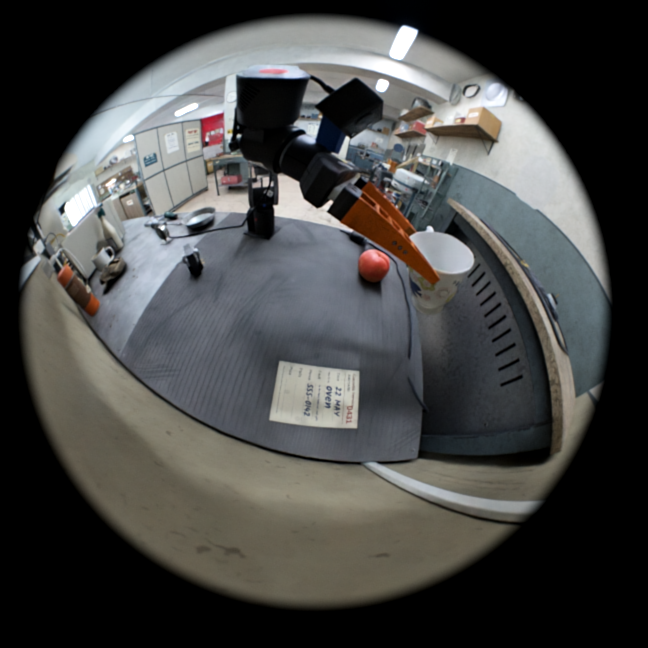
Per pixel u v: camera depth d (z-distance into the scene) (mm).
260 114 65
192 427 178
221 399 233
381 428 239
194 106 1728
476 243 231
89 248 235
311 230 526
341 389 273
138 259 374
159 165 1306
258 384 259
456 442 166
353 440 226
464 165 911
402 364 311
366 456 209
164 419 142
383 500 86
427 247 188
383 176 2541
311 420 238
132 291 305
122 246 405
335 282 407
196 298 329
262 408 238
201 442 142
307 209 2472
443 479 102
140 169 993
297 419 236
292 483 118
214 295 341
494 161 473
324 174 87
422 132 1514
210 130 4090
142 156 860
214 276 370
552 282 254
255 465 142
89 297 195
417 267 128
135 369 211
